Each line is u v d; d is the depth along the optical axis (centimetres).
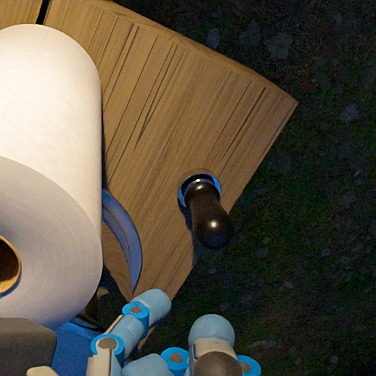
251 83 40.3
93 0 35.4
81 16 33.8
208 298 177.0
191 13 108.8
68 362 31.7
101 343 19.6
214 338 16.7
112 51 36.0
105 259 38.1
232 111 41.7
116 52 36.1
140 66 37.3
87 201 18.4
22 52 26.1
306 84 127.4
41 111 20.2
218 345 15.4
